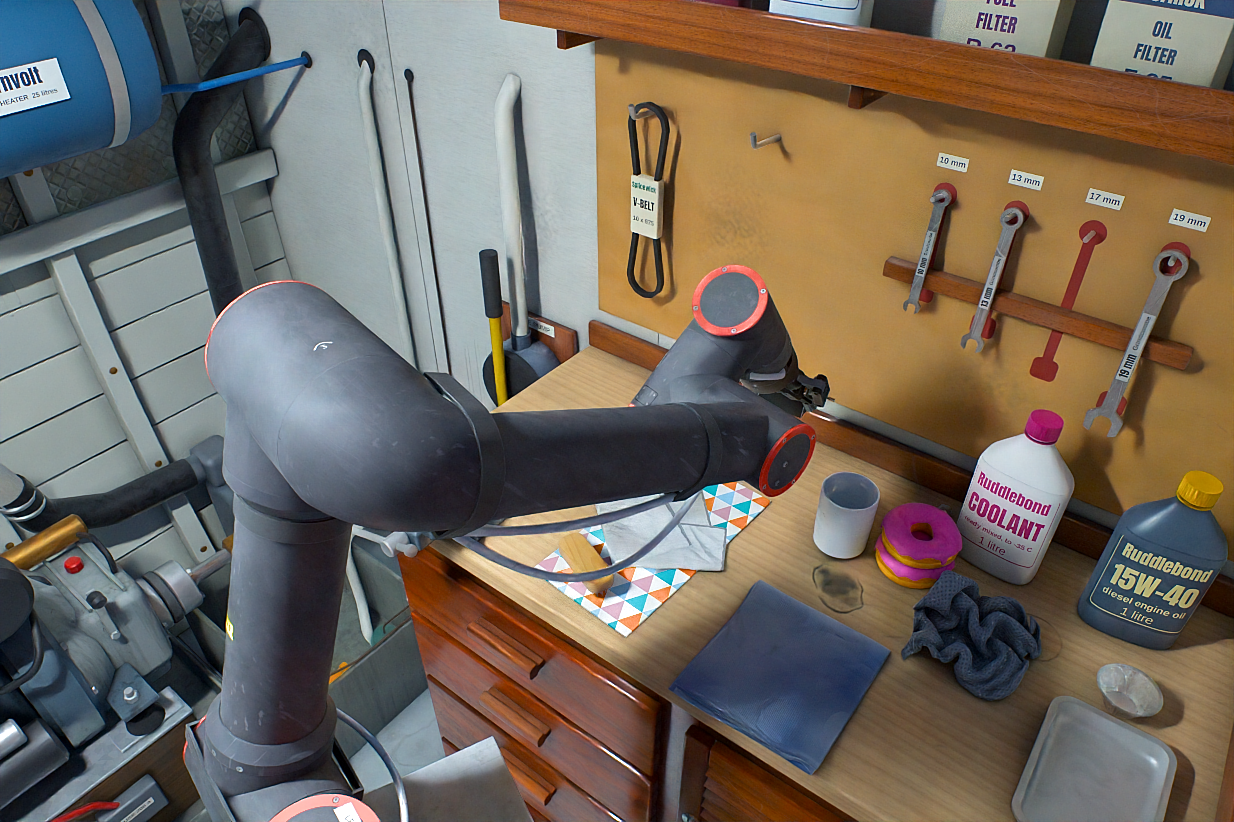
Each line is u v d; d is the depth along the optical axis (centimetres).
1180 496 90.1
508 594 110.1
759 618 103.3
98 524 181.0
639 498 120.8
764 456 76.6
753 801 98.3
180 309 195.5
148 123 144.0
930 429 118.6
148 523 201.7
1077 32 85.2
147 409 195.8
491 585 112.0
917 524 108.6
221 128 187.2
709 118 116.1
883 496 122.2
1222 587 102.4
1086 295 96.4
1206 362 91.6
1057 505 99.1
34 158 131.0
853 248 112.3
